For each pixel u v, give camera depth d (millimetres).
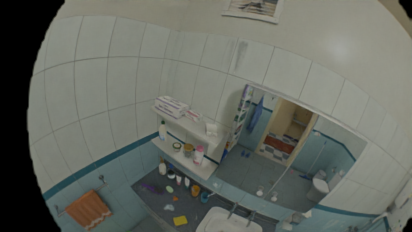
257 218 889
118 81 487
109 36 310
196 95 788
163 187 918
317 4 365
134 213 841
